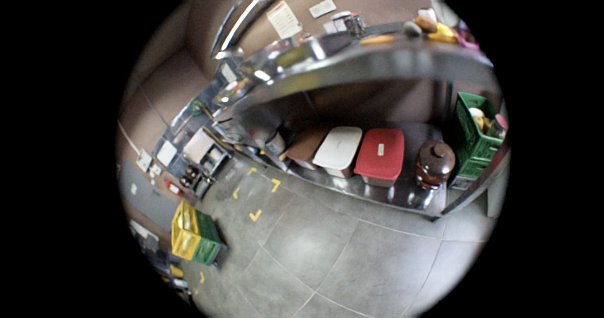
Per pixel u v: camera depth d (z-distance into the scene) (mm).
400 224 584
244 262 776
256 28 740
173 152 1585
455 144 508
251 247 878
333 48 234
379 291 344
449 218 404
